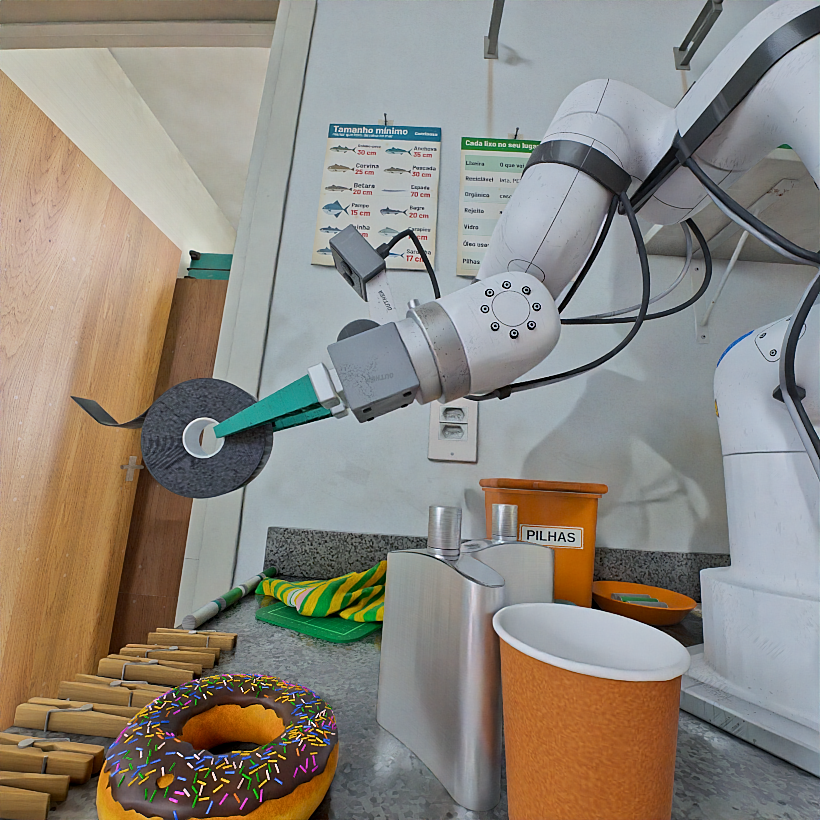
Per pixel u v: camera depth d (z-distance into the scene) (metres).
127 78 1.660
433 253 0.683
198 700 0.196
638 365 0.647
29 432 1.165
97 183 1.351
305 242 0.699
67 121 1.397
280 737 0.174
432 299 0.675
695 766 0.210
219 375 0.655
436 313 0.266
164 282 1.751
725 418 0.316
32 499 1.185
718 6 0.668
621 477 0.613
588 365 0.314
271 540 0.583
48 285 1.197
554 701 0.140
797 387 0.264
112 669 0.265
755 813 0.177
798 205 0.542
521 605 0.201
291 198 0.718
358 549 0.579
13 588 1.134
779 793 0.190
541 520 0.446
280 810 0.146
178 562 1.673
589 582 0.437
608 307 0.668
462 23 0.795
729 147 0.276
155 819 0.133
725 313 0.663
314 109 0.756
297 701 0.204
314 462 0.624
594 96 0.309
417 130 0.736
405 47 0.784
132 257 1.545
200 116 1.841
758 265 0.680
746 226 0.263
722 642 0.277
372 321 0.280
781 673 0.241
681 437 0.623
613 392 0.639
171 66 1.607
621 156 0.307
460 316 0.263
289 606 0.433
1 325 1.064
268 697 0.208
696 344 0.653
